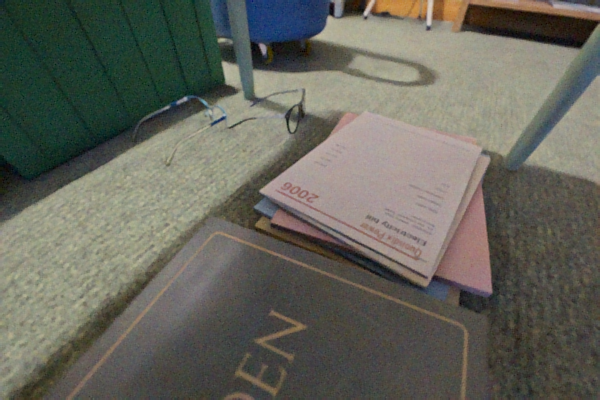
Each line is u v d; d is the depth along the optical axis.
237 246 0.197
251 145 0.422
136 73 0.425
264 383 0.136
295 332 0.154
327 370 0.140
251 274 0.181
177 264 0.185
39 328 0.217
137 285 0.248
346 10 1.542
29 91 0.316
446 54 0.858
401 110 0.525
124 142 0.430
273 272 0.182
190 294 0.170
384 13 1.391
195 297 0.168
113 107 0.416
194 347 0.147
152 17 0.409
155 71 0.453
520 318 0.229
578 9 0.936
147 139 0.436
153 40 0.427
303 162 0.324
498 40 1.068
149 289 0.172
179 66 0.490
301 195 0.281
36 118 0.334
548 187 0.361
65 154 0.382
